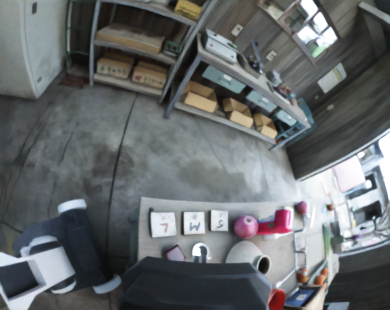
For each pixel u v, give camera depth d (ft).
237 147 6.118
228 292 0.202
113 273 2.051
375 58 2.718
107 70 3.753
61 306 1.028
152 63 4.818
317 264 1.798
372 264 2.011
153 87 4.667
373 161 9.943
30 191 1.906
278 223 1.187
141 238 0.952
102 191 2.986
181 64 4.813
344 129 5.214
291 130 7.181
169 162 4.260
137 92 4.843
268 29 3.583
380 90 3.020
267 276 1.255
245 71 3.746
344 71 4.246
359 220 15.349
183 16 2.559
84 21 2.660
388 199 8.555
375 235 5.206
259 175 6.042
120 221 2.899
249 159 6.170
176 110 5.364
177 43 4.197
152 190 3.641
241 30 3.754
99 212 2.737
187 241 1.108
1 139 1.588
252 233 1.194
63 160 2.715
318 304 0.813
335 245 2.350
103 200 2.908
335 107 5.719
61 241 1.649
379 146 8.695
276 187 6.323
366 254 2.576
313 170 6.687
